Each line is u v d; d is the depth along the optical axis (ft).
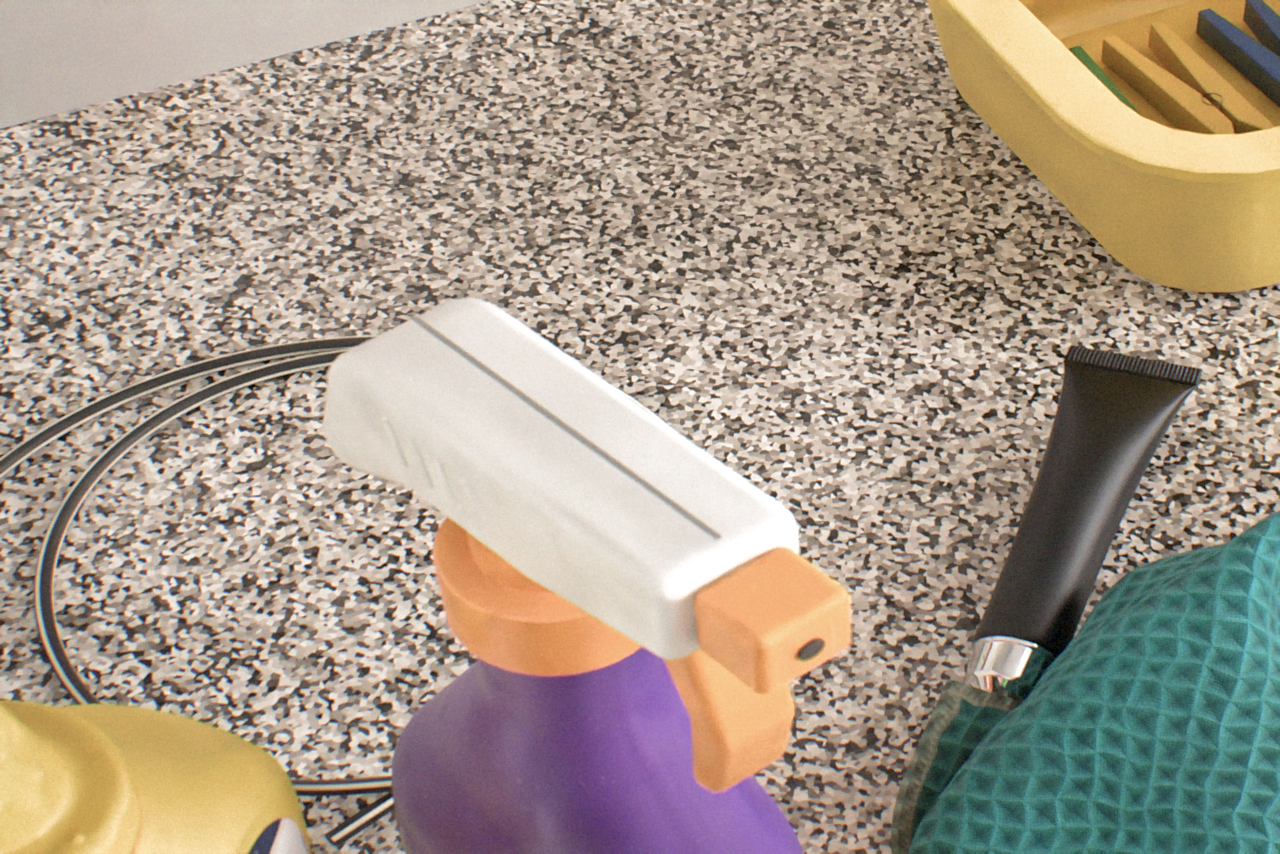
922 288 2.412
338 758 2.070
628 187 2.510
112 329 2.393
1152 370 2.274
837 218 2.477
